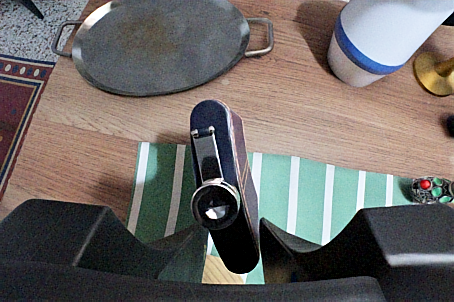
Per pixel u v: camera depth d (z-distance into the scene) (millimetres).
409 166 301
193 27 347
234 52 335
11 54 1229
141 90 322
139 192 291
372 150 307
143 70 329
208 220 105
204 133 111
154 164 299
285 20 356
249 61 336
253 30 350
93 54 338
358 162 303
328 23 356
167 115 317
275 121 315
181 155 302
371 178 294
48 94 328
